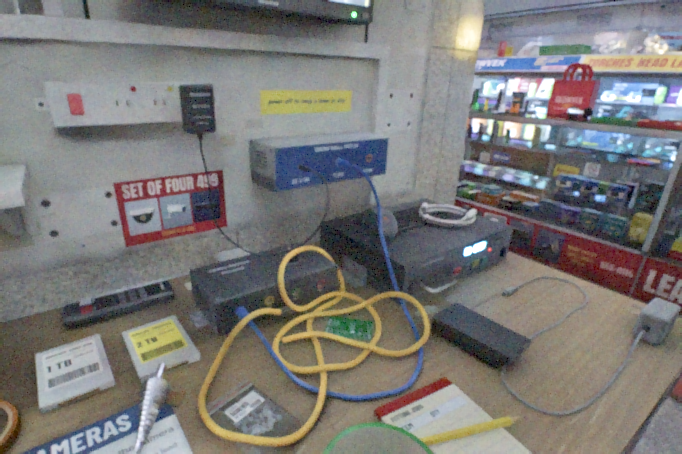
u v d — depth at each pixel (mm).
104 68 490
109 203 548
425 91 847
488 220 736
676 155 1720
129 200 562
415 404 387
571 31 9394
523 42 10398
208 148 606
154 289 568
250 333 505
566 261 2226
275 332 508
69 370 418
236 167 645
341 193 802
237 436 337
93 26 457
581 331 520
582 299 598
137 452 334
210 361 452
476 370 446
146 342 467
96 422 366
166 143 566
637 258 1927
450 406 385
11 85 442
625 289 2000
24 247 503
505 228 697
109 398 395
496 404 398
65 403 384
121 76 504
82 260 551
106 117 485
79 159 508
